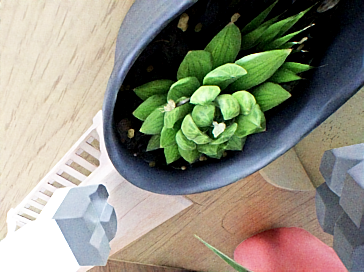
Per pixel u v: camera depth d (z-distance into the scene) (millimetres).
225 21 101
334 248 56
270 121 132
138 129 131
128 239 202
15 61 165
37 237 68
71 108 189
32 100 183
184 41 103
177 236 315
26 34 155
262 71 104
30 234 67
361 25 104
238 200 273
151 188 141
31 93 180
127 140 134
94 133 192
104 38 158
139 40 90
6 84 175
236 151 143
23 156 217
